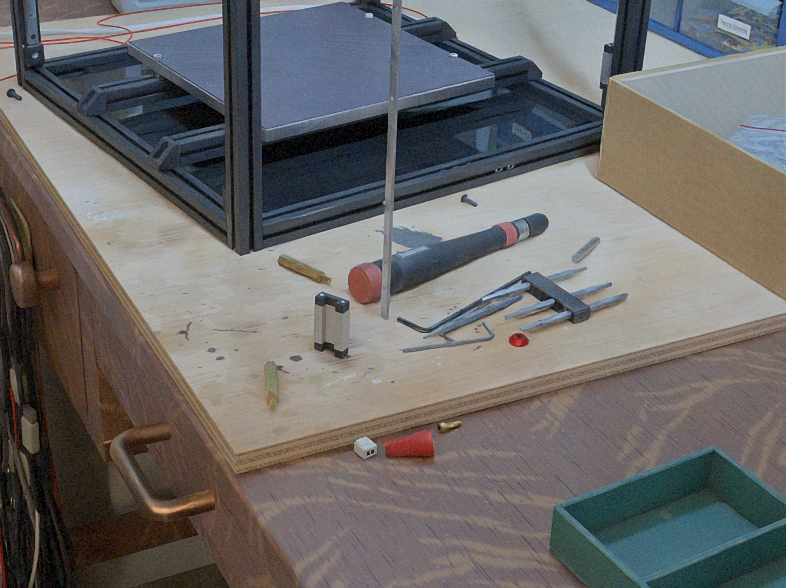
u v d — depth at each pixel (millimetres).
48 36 1093
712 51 1100
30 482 1103
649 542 596
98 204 839
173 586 1661
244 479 629
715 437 672
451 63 950
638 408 691
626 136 861
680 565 553
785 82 932
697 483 624
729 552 566
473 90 930
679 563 554
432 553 590
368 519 608
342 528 602
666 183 836
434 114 960
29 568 1170
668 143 827
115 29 1109
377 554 588
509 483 634
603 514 598
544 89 992
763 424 683
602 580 562
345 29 1003
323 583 571
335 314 687
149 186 863
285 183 854
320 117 862
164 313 730
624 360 715
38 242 1021
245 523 623
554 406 690
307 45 971
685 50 1121
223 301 744
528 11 1193
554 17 1181
